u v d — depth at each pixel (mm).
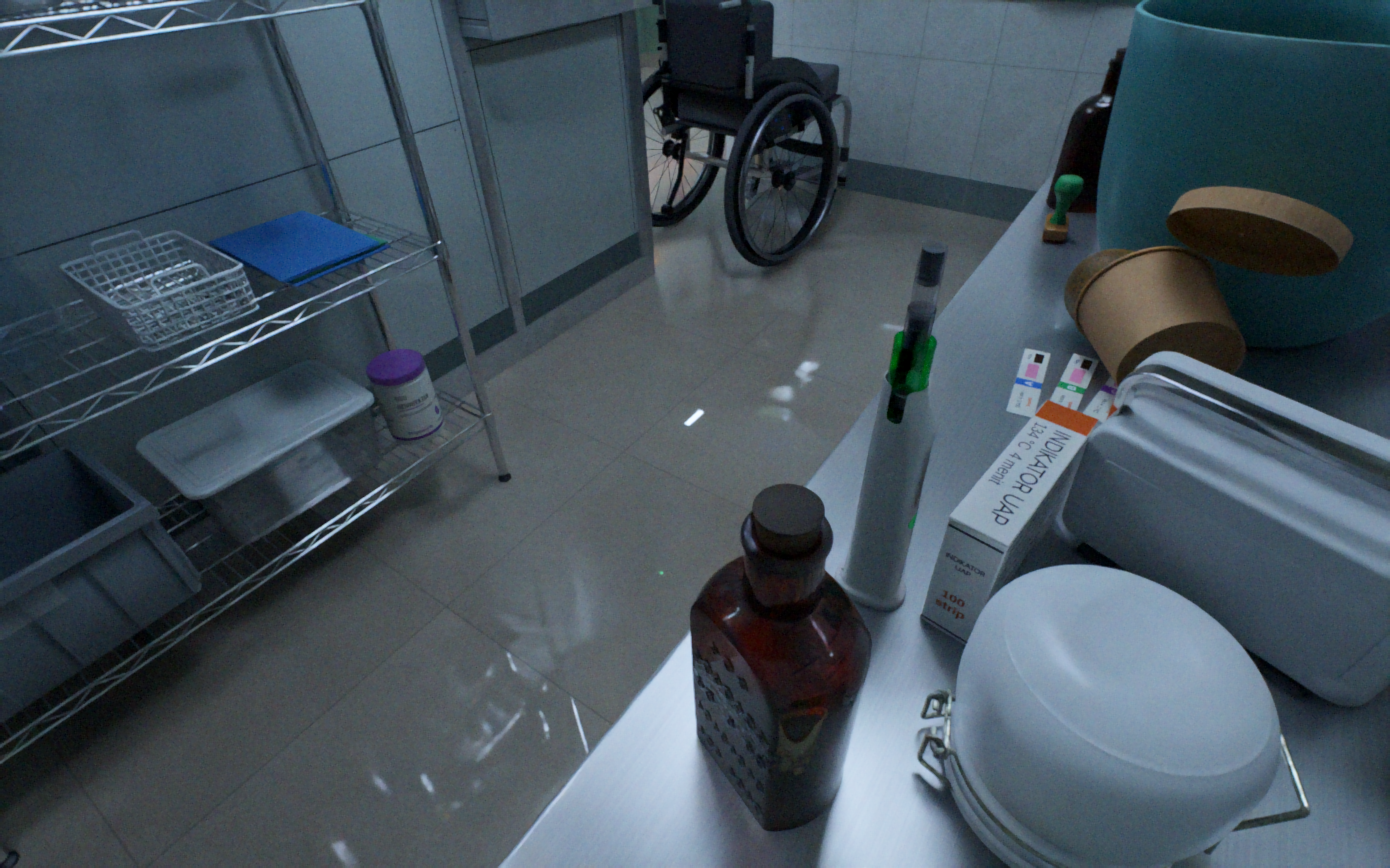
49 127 1126
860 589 393
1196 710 225
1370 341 587
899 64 2851
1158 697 229
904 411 310
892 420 336
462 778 1179
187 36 1230
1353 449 291
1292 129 455
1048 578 274
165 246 1309
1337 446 293
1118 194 584
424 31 1580
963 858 291
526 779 1174
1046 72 2571
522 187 1975
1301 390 537
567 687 1306
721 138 2983
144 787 1187
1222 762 217
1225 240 506
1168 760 218
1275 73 447
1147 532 372
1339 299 513
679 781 320
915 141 2982
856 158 3177
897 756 326
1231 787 217
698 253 2783
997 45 2615
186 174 1297
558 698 1289
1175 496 346
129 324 1024
